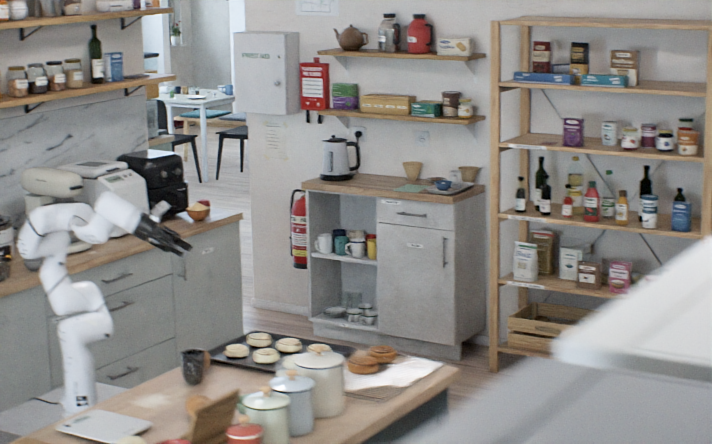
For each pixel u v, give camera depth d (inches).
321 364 143.58
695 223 245.96
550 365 39.95
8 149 230.33
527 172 267.72
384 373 156.76
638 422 35.21
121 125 254.86
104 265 221.22
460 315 270.30
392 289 274.82
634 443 33.79
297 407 138.75
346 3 284.89
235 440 129.98
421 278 270.51
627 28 252.37
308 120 293.76
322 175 283.44
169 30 626.33
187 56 630.90
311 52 292.11
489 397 37.32
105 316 161.55
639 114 254.35
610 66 244.24
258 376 158.53
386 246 273.60
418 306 272.18
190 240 240.45
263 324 300.23
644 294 47.45
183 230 237.30
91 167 233.26
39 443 136.82
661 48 249.54
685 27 230.79
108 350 224.13
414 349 277.54
